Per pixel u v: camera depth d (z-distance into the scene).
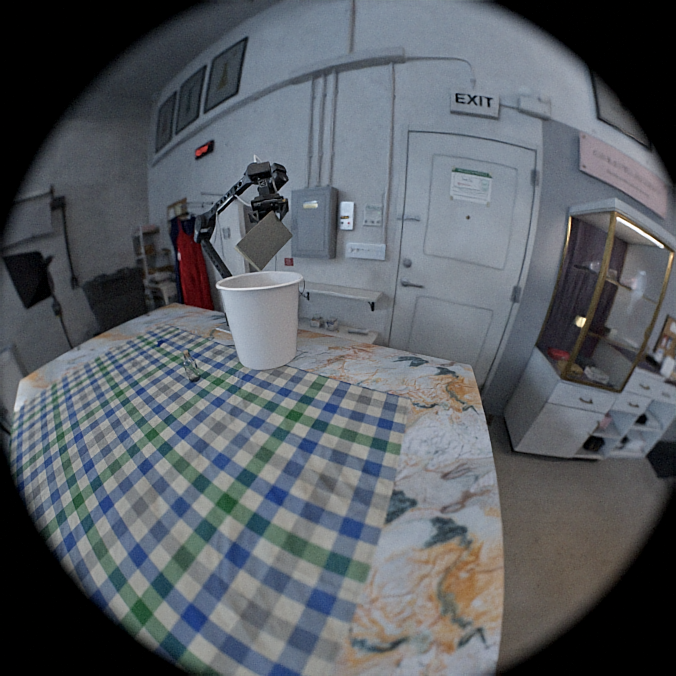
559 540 0.568
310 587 0.178
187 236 1.743
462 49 0.545
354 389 0.582
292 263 1.789
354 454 0.397
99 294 1.090
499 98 0.667
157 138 1.695
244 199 1.689
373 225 1.393
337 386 0.590
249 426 0.437
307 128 1.191
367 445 0.418
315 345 0.797
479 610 0.123
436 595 0.160
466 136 0.902
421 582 0.181
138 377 0.522
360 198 1.360
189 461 0.328
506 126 0.755
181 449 0.347
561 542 0.551
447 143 0.974
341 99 1.036
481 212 1.095
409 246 1.383
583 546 0.453
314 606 0.154
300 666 0.075
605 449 0.878
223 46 0.865
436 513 0.280
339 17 0.594
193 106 1.334
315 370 0.654
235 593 0.150
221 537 0.220
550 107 0.526
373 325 1.747
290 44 0.821
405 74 0.803
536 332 1.230
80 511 0.135
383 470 0.364
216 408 0.471
